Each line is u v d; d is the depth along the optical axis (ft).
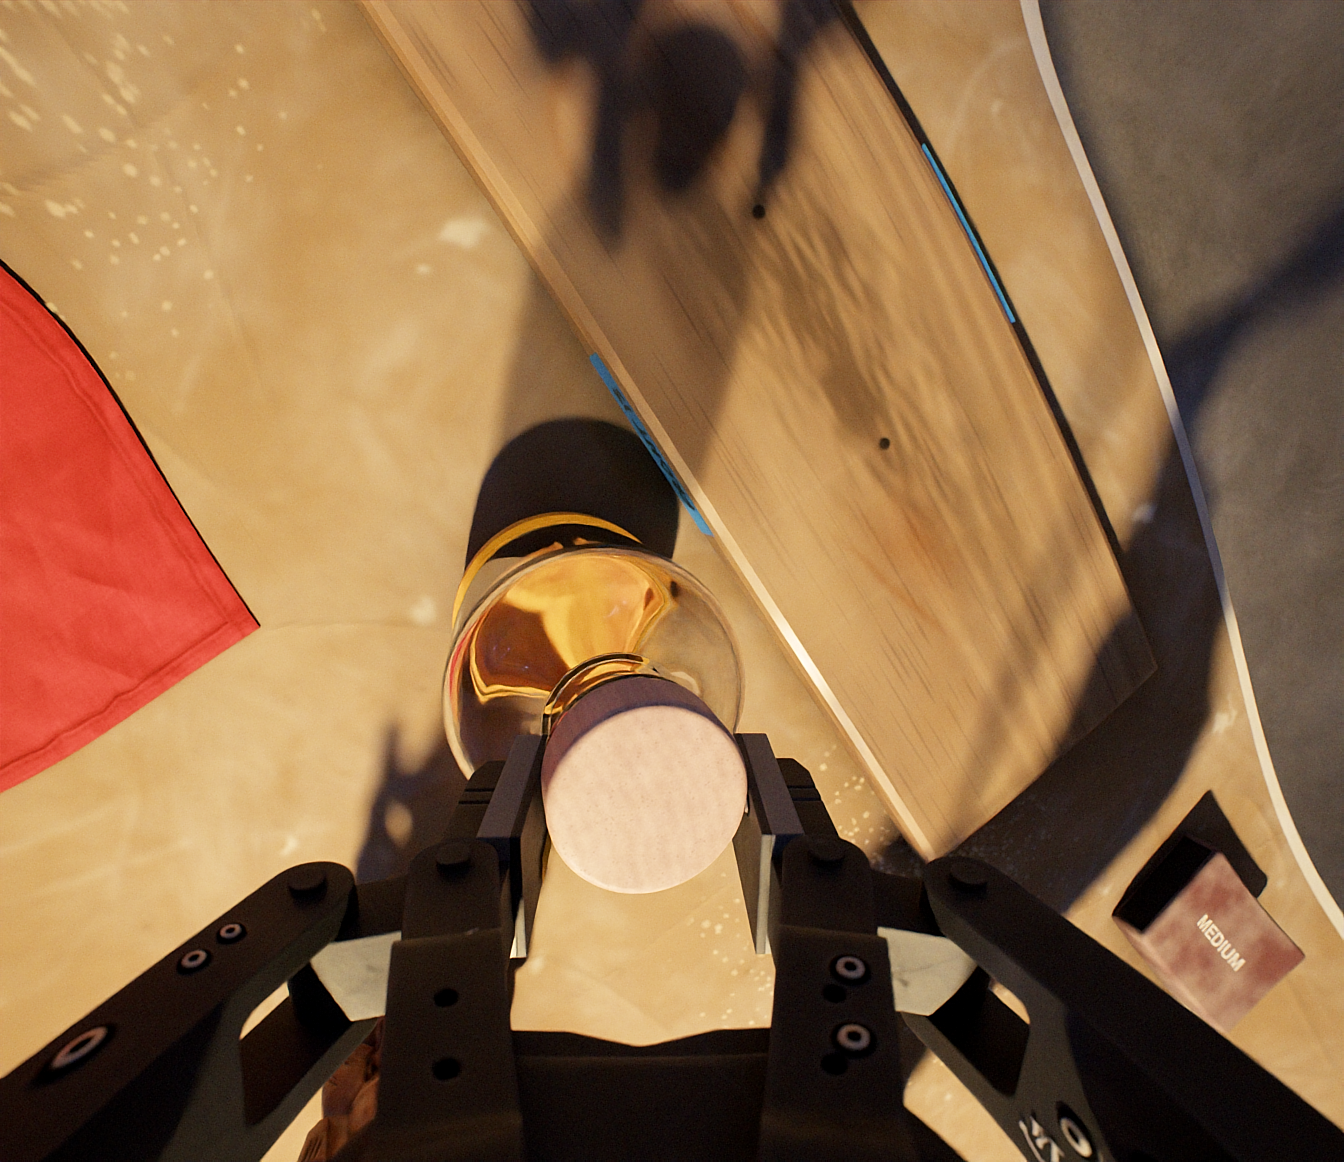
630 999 0.983
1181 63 3.715
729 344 0.807
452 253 0.774
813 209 0.806
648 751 0.366
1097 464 1.038
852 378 0.852
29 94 0.661
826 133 0.795
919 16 0.860
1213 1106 0.203
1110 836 1.176
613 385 0.803
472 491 0.820
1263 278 4.117
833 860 0.313
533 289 0.801
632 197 0.754
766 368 0.822
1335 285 4.252
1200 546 1.124
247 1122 0.247
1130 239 3.818
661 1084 0.210
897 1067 0.193
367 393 0.775
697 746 0.373
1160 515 1.088
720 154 0.770
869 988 0.226
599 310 0.765
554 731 0.393
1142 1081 0.209
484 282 0.787
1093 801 1.149
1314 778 5.007
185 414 0.730
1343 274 4.248
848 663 0.914
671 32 0.733
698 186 0.770
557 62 0.711
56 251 0.675
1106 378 1.019
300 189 0.722
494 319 0.796
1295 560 4.591
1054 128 0.935
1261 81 3.853
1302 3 3.815
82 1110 0.201
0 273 0.666
